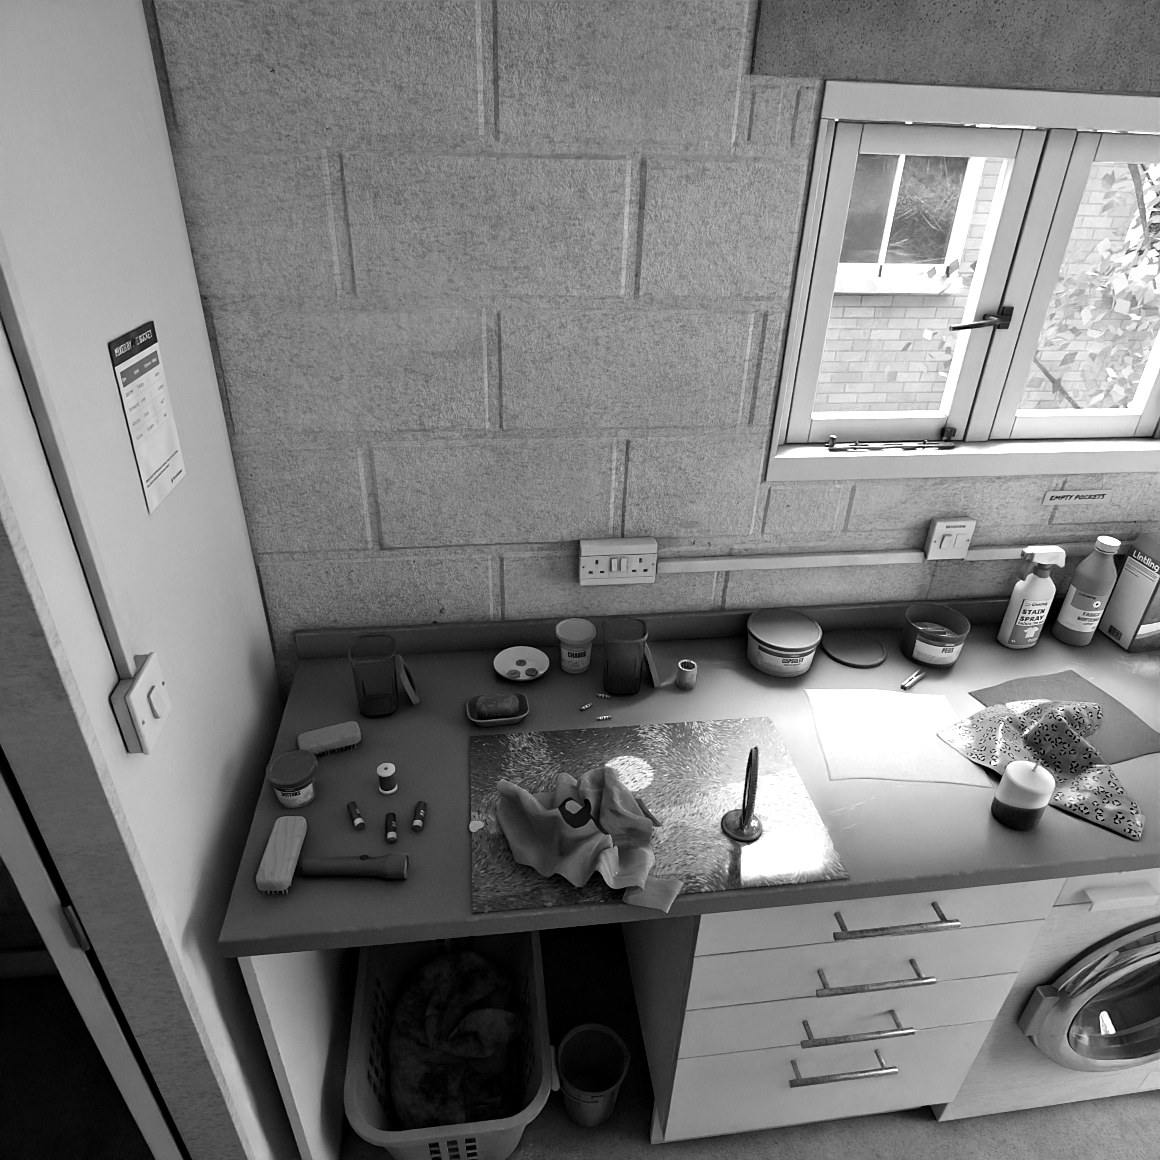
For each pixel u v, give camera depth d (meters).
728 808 1.253
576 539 1.528
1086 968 1.404
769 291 1.335
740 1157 1.643
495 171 1.194
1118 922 1.384
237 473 1.378
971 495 1.590
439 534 1.485
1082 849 1.202
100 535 0.870
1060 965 1.431
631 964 1.810
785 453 1.511
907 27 1.163
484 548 1.518
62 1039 1.808
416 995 1.787
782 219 1.280
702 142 1.210
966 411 1.560
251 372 1.298
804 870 1.153
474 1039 1.697
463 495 1.452
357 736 1.333
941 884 1.167
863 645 1.643
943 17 1.162
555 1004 1.920
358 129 1.144
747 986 1.296
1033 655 1.641
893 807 1.268
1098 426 1.615
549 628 1.598
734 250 1.295
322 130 1.139
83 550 0.815
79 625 0.816
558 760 1.336
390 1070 1.668
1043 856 1.189
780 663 1.536
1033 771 1.208
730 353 1.381
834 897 1.150
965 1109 1.679
